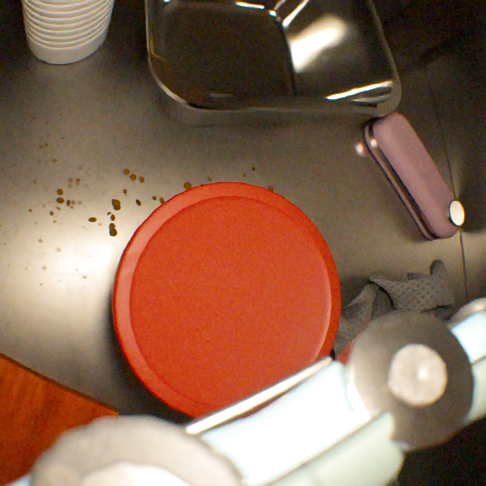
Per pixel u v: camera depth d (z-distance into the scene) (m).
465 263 0.352
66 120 0.221
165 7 0.253
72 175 0.219
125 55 0.241
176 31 0.257
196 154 0.254
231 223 0.157
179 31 0.258
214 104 0.170
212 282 0.151
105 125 0.231
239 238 0.157
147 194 0.238
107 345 0.216
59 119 0.219
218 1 0.269
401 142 0.298
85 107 0.227
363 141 0.315
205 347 0.146
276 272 0.162
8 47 0.206
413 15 0.285
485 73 0.300
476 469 0.318
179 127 0.251
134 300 0.137
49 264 0.208
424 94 0.363
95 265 0.219
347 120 0.311
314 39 0.269
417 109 0.353
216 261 0.152
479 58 0.302
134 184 0.235
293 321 0.163
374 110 0.210
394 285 0.259
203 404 0.141
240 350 0.151
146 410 0.219
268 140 0.278
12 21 0.207
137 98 0.242
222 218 0.155
